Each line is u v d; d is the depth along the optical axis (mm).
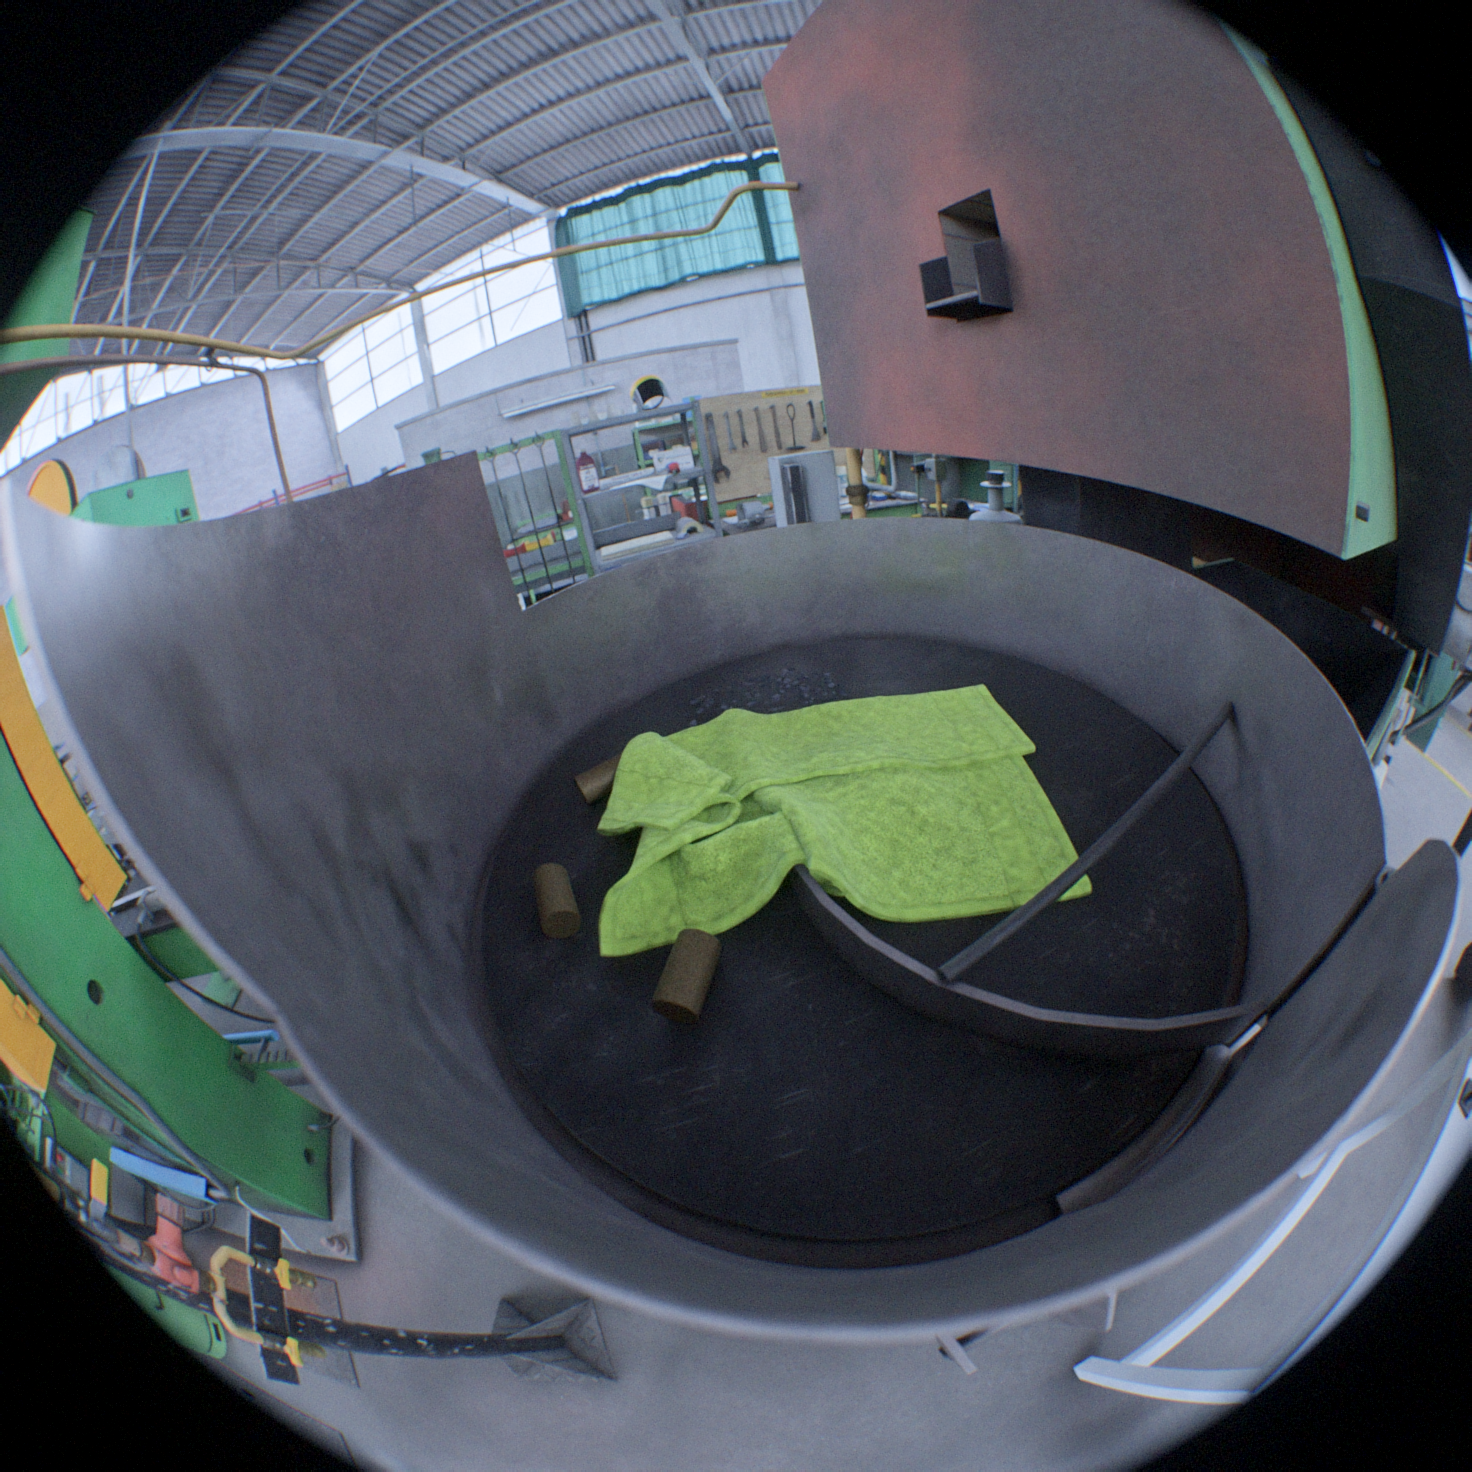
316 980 117
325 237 4950
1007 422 519
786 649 722
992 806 399
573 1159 223
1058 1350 342
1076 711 492
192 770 102
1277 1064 103
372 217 5103
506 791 509
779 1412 360
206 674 136
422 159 3508
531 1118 246
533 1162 158
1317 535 210
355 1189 789
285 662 222
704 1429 316
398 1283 558
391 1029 158
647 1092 250
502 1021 296
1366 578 1094
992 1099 212
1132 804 367
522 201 6202
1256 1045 146
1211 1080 168
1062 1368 288
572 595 571
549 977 327
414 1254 659
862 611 711
